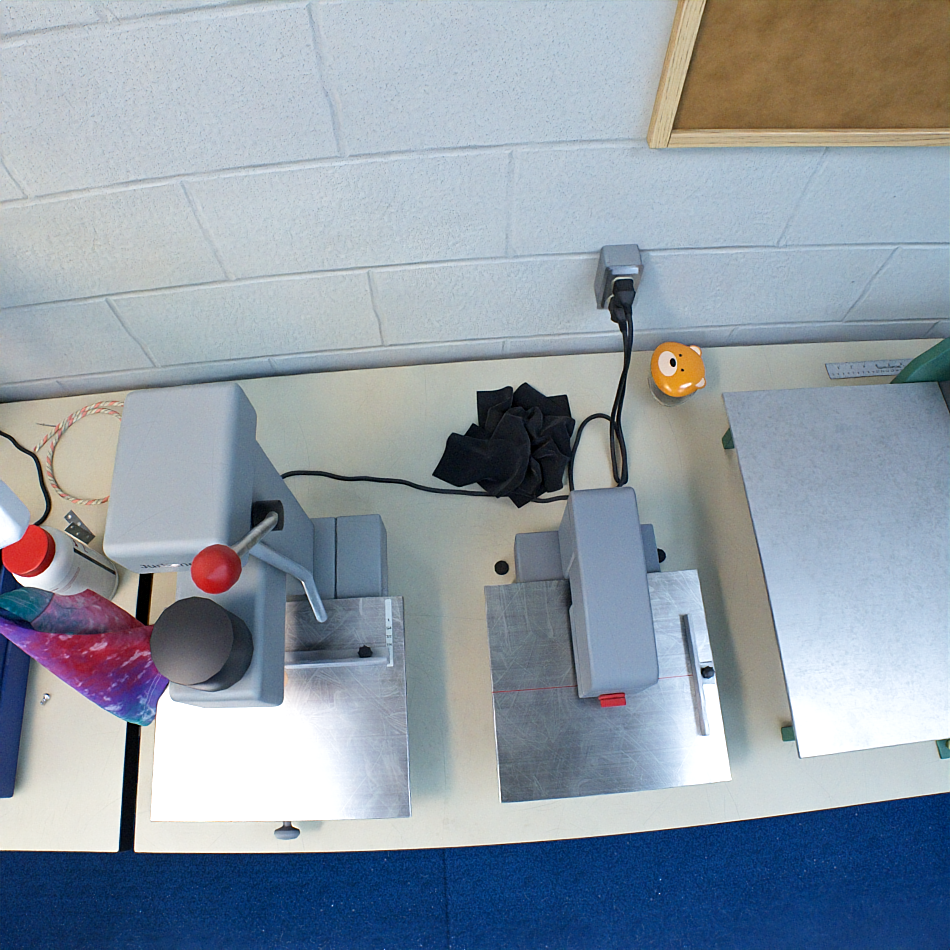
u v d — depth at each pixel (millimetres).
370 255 951
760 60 670
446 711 955
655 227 925
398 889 1601
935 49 657
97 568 980
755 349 1169
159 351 1124
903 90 703
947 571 880
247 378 1224
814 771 896
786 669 842
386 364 1213
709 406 1128
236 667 636
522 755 851
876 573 885
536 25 643
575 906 1568
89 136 722
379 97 714
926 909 1516
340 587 945
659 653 894
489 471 1074
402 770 836
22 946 1562
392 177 822
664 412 1127
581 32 652
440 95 716
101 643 751
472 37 653
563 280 1025
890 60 669
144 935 1569
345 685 880
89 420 1168
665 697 871
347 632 908
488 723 946
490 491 1074
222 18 613
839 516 920
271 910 1588
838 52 660
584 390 1148
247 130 739
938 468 941
